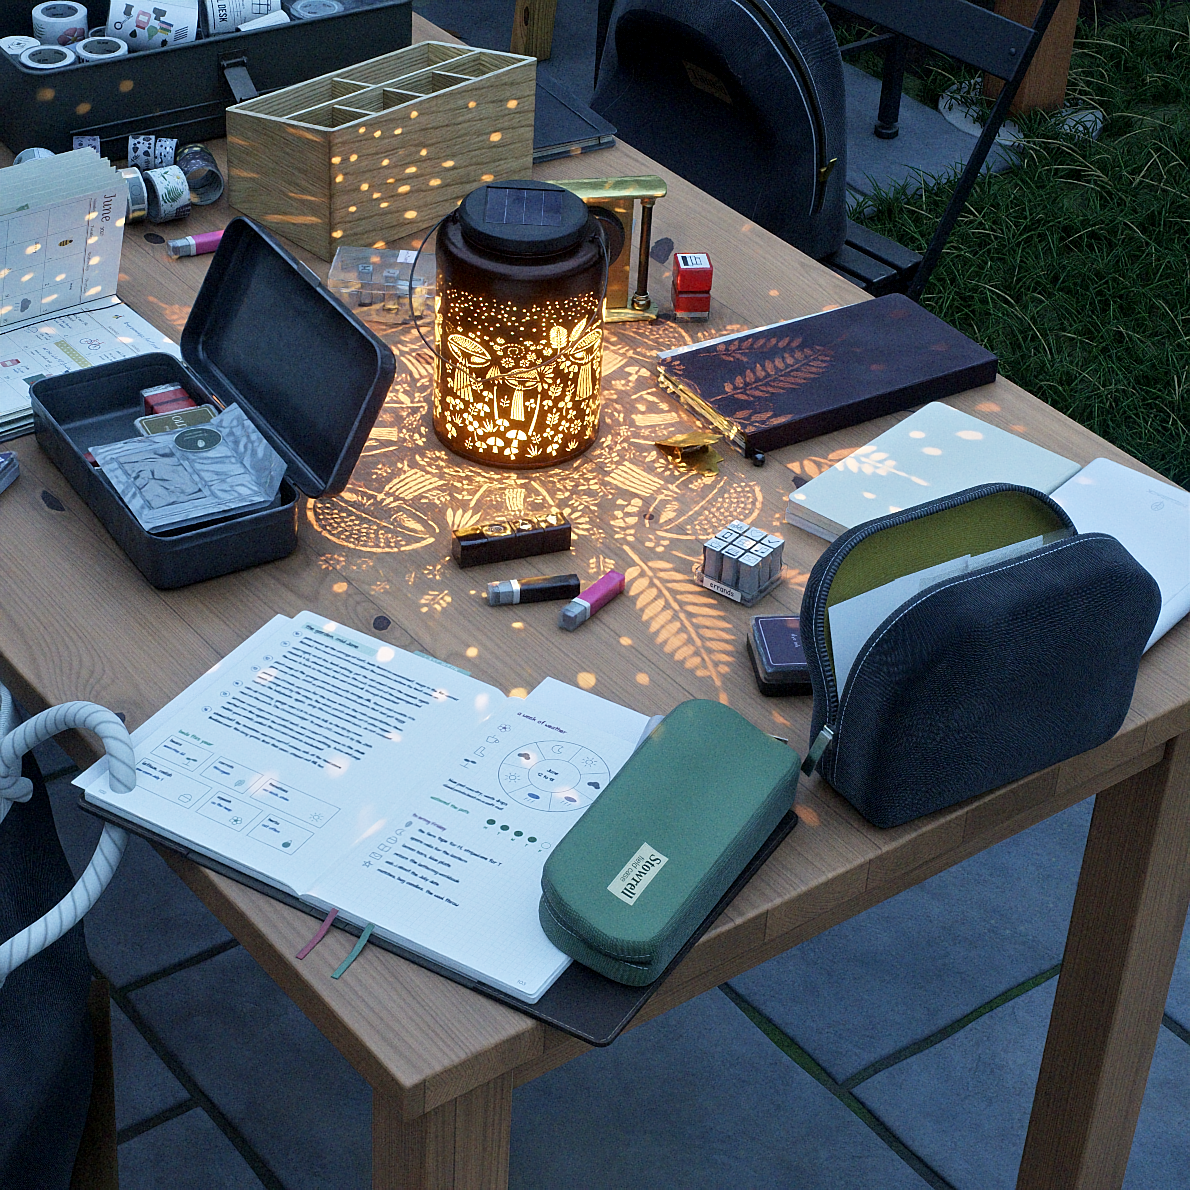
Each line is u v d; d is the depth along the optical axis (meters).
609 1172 2.276
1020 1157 2.313
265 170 2.038
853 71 4.150
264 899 1.440
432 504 1.761
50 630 1.628
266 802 1.490
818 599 1.492
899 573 1.548
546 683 1.593
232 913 1.443
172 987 2.432
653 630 1.658
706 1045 2.407
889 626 1.451
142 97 2.125
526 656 1.630
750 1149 2.307
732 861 1.445
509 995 1.384
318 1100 2.327
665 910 1.392
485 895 1.436
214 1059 2.361
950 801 1.521
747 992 2.466
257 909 1.433
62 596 1.657
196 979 2.442
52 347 1.884
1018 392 1.917
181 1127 2.294
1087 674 1.511
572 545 1.730
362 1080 2.350
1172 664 1.656
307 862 1.451
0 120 2.145
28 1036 1.504
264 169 2.038
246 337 1.796
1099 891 1.865
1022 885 2.606
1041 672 1.480
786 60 2.529
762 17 2.533
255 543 1.678
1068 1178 2.001
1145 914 1.844
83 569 1.682
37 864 1.620
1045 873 2.622
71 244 1.881
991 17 2.635
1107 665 1.519
